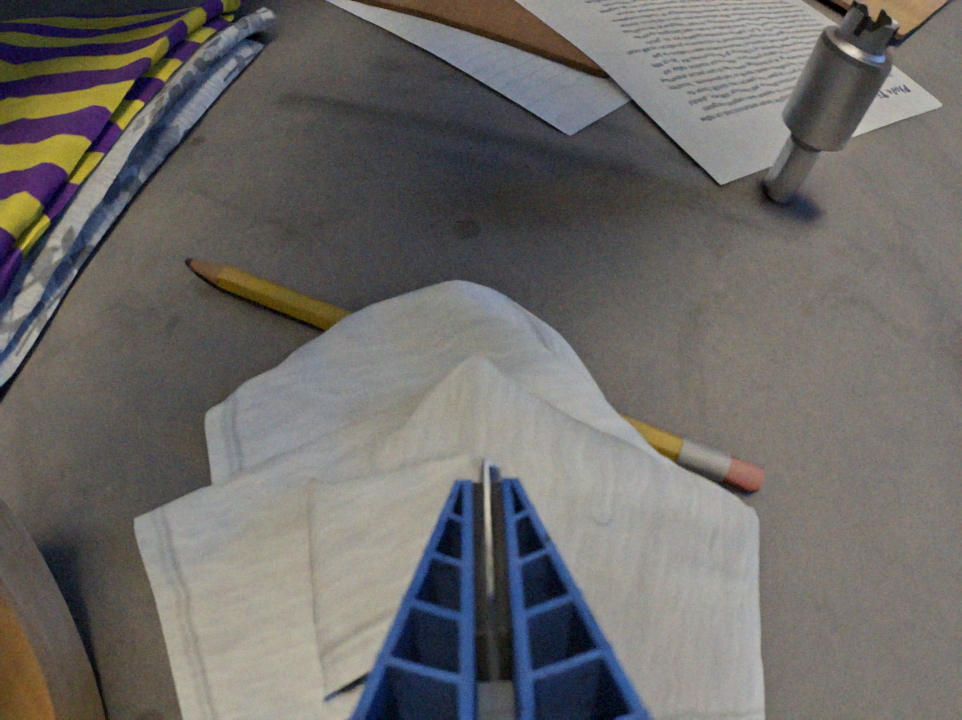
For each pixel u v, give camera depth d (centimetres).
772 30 26.8
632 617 11.2
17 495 12.3
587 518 11.4
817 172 20.5
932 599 12.1
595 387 13.9
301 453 12.9
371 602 10.0
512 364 13.5
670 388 15.0
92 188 16.2
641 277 17.0
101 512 12.4
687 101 21.9
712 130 21.0
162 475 13.0
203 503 11.9
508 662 7.1
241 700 10.1
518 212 18.1
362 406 13.8
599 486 11.4
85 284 15.9
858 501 13.5
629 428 13.1
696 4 26.9
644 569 11.3
